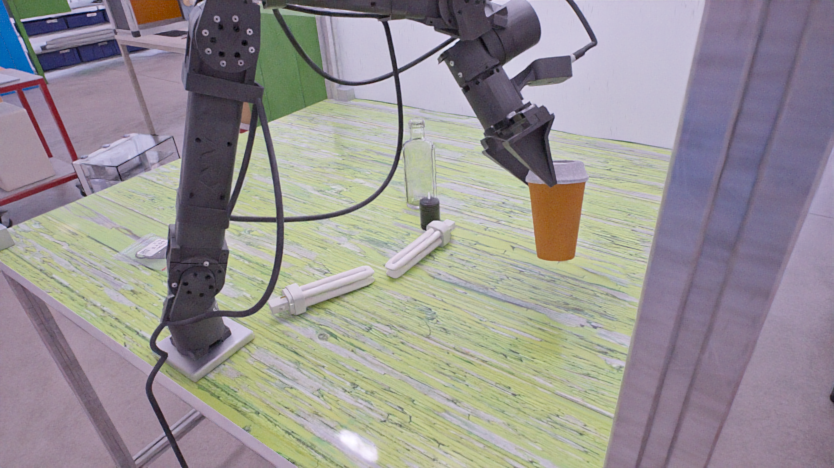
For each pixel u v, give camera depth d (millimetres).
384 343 644
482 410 549
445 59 621
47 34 5581
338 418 551
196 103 499
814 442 1469
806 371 1688
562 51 1135
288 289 692
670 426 229
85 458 1562
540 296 705
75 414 1709
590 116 1160
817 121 140
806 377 1667
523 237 834
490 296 711
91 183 2790
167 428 628
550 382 576
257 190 1040
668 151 1088
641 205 901
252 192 1034
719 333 185
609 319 658
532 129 568
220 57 474
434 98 1381
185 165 525
